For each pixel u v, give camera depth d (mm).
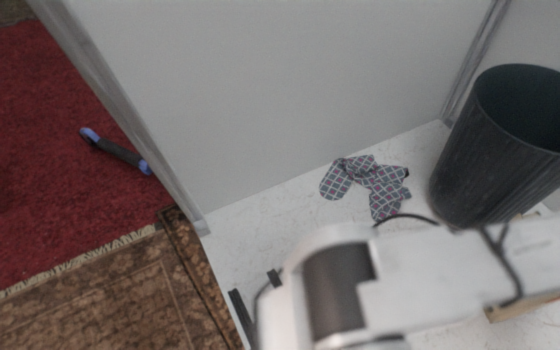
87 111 1983
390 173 801
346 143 789
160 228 1560
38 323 1283
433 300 151
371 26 546
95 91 373
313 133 690
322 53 536
